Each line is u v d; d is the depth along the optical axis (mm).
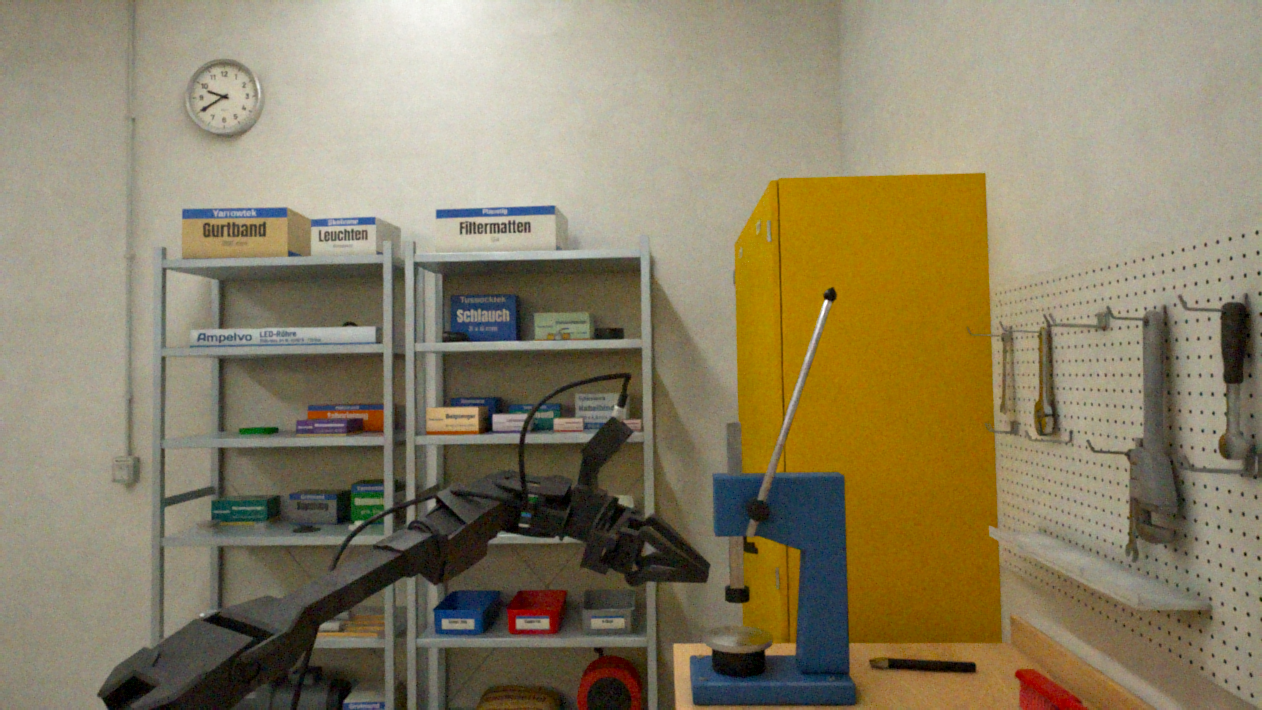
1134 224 1393
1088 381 1508
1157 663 1351
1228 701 1182
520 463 814
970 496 1990
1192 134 1238
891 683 1641
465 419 3212
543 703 3303
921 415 2003
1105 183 1481
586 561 780
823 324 1567
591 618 3147
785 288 2029
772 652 1834
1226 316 1095
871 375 2012
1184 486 1236
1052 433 1651
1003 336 1832
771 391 2090
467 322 3442
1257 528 1086
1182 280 1232
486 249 3252
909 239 2022
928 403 2003
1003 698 1557
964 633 1977
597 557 779
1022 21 1803
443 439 3156
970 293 2010
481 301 3445
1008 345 1852
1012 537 1606
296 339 3283
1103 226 1490
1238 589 1124
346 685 3381
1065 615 1659
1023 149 1810
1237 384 1087
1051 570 1666
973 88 2088
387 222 3412
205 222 3287
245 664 609
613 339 3241
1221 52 1172
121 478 3611
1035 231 1760
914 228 2022
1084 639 1585
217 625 688
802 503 1598
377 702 3228
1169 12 1288
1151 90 1339
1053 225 1679
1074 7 1579
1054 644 1668
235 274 3463
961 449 1996
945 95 2291
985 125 2016
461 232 3265
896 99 2758
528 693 3379
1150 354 1264
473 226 3261
